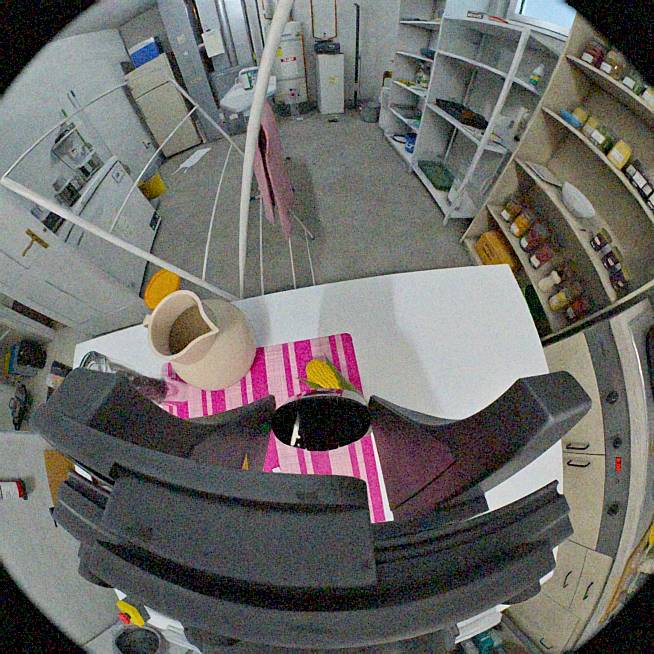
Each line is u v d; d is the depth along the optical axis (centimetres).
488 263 124.1
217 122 198.2
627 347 26.0
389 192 162.9
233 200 166.5
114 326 124.9
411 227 149.1
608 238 39.1
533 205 83.6
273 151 40.6
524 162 67.3
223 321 27.2
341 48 153.1
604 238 40.9
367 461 32.0
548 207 79.4
